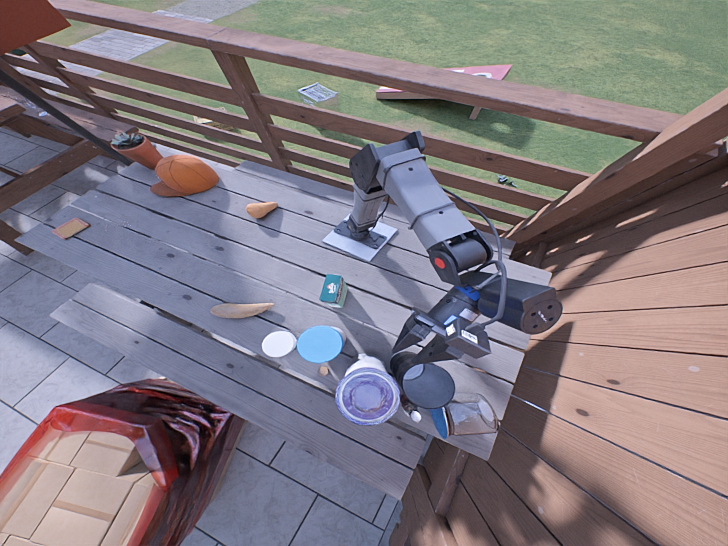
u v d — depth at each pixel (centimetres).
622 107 60.0
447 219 26.6
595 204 75.8
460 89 64.1
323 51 73.9
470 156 86.6
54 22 67.7
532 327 22.1
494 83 65.3
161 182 81.7
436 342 32.6
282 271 68.6
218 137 142.6
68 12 90.3
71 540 64.0
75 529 64.9
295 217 77.3
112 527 65.3
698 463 35.4
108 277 68.1
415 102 227.0
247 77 93.6
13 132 210.9
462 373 56.4
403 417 52.5
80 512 66.4
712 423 36.5
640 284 60.4
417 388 48.2
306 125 212.6
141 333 91.8
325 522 97.4
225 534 96.0
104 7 90.1
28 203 174.2
